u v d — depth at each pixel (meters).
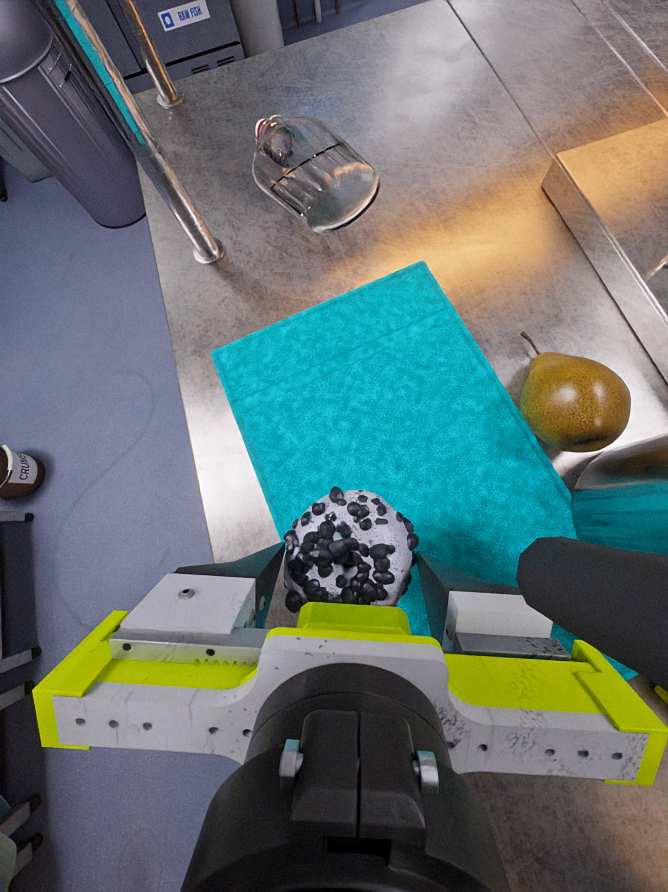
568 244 0.353
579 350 0.323
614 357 0.318
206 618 0.109
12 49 1.017
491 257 0.356
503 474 0.295
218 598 0.119
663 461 0.203
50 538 1.235
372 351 0.334
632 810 0.234
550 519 0.282
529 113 0.403
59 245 1.592
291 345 0.343
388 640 0.092
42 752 1.061
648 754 0.092
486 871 0.054
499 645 0.117
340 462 0.308
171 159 0.428
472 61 0.433
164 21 1.295
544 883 0.228
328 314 0.349
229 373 0.340
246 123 0.435
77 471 1.294
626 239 0.311
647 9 0.433
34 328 1.480
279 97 0.442
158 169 0.283
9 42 1.007
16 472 1.180
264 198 0.400
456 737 0.092
